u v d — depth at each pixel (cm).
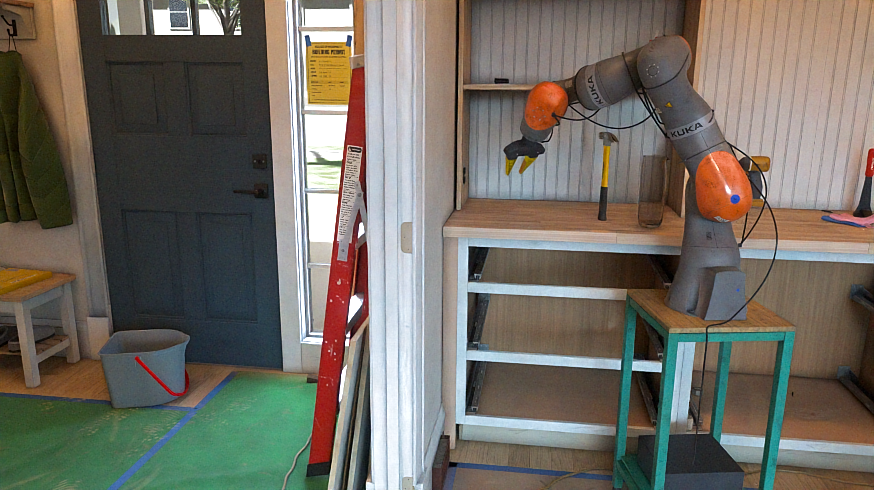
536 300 314.0
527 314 316.2
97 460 260.7
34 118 313.0
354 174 227.9
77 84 320.3
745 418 267.1
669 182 292.8
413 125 180.2
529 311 315.7
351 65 220.7
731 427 260.1
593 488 246.2
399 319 193.4
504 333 320.0
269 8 298.9
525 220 259.6
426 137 204.9
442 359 262.7
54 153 320.0
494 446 273.7
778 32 274.2
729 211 191.4
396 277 189.4
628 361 231.1
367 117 181.4
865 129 278.5
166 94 316.6
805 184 286.5
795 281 295.7
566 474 253.3
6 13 316.0
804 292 296.3
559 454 268.3
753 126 283.9
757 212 280.1
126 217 335.8
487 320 319.6
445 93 241.8
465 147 286.6
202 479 248.5
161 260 337.6
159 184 327.8
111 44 314.6
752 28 275.2
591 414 269.1
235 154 318.9
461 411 266.9
